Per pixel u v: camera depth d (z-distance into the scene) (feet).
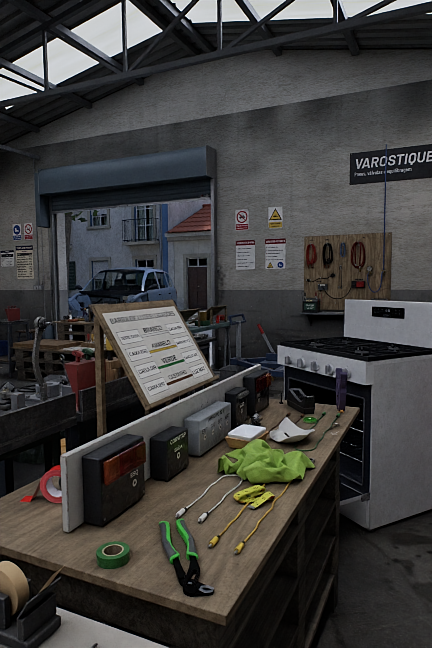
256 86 21.913
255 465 4.109
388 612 6.356
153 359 4.922
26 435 4.710
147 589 2.734
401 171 19.652
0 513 3.654
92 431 7.130
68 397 5.229
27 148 27.949
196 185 23.265
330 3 16.858
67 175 25.492
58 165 27.096
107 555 2.968
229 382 5.806
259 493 3.893
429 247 19.465
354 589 6.835
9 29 19.072
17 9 18.053
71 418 5.281
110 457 3.460
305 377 9.655
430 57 18.877
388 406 8.304
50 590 2.498
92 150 26.031
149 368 4.783
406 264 19.882
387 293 20.235
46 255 28.029
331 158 20.788
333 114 20.598
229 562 2.989
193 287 68.821
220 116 22.769
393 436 8.419
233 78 22.340
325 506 6.047
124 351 4.602
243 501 3.785
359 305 10.562
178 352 5.389
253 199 22.429
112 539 3.269
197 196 23.303
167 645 3.172
